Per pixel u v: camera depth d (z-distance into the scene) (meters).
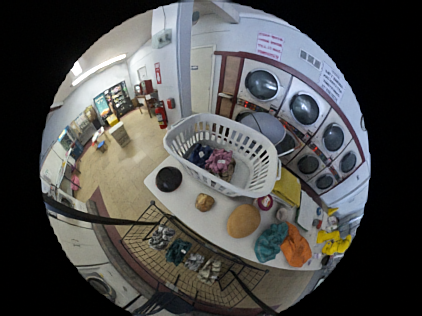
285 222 0.450
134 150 1.885
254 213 0.390
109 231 0.827
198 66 1.276
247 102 1.421
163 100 0.852
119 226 0.951
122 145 1.896
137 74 2.098
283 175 0.525
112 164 1.629
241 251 0.377
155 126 2.422
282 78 0.685
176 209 0.518
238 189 0.322
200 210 0.513
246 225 0.366
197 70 1.370
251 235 0.432
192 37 0.644
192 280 0.637
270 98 1.067
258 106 1.346
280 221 0.461
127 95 2.701
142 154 1.822
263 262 0.300
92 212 0.762
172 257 0.564
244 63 0.851
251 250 0.374
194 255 0.625
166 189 0.560
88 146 2.055
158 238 0.667
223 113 1.940
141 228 1.033
